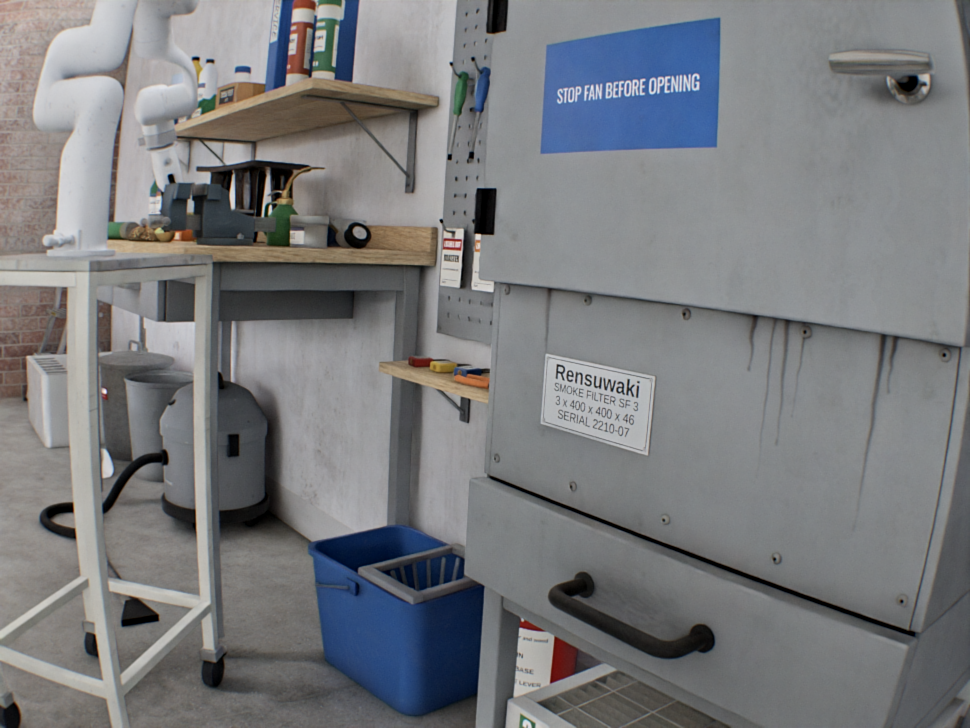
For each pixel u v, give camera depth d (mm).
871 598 514
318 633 1913
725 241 575
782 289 540
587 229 681
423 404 1997
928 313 456
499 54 754
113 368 3104
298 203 2478
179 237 2296
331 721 1536
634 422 679
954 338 443
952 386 465
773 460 577
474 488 825
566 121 691
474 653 1655
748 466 594
